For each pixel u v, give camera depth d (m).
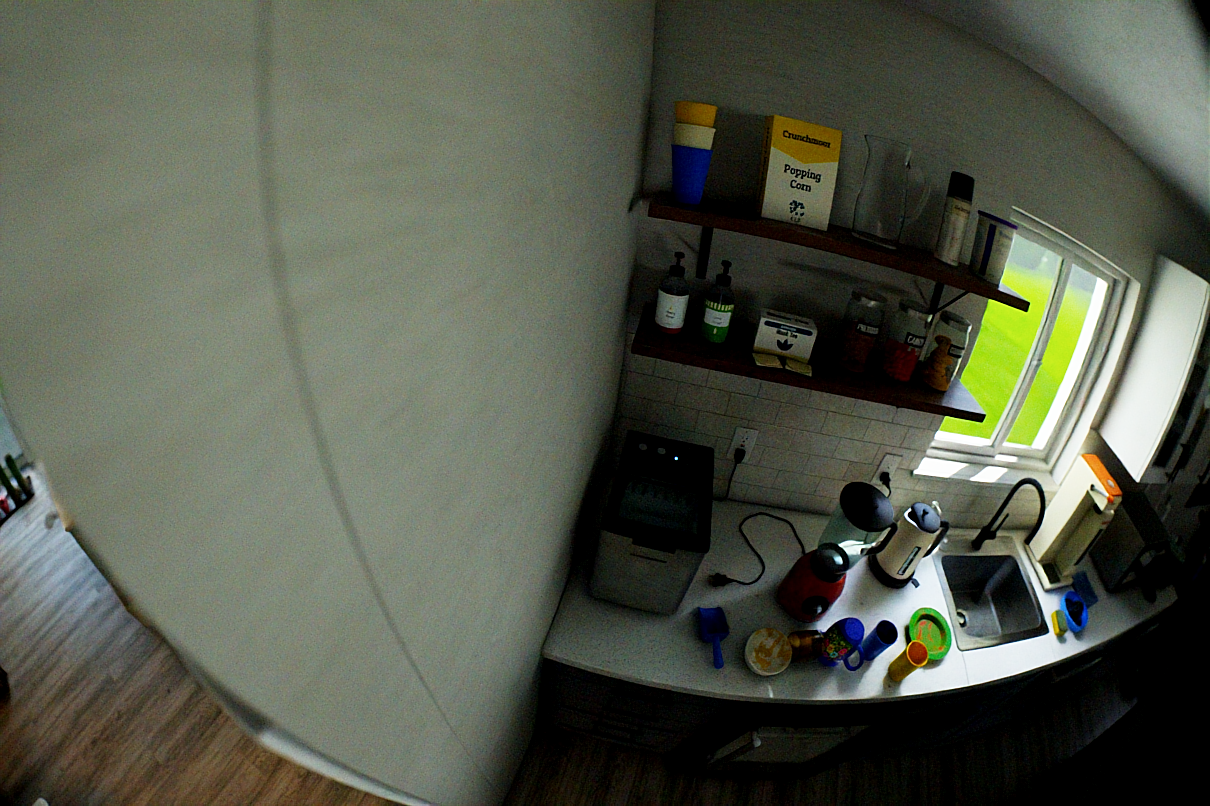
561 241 0.391
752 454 1.124
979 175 0.618
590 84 0.392
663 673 0.727
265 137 0.094
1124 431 0.395
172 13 0.053
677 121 0.746
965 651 0.534
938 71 0.577
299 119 0.103
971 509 0.887
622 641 0.808
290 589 0.122
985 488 0.844
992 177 0.600
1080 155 0.408
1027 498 0.766
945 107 0.603
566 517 0.724
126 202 0.058
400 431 0.189
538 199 0.313
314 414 0.134
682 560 0.760
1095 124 0.334
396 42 0.133
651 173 0.947
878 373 0.781
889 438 0.944
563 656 0.775
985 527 0.819
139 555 0.064
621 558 0.813
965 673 0.477
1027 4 0.245
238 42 0.074
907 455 0.936
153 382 0.072
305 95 0.102
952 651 0.556
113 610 1.048
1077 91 0.322
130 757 0.473
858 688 0.584
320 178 0.118
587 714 0.984
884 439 0.952
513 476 0.373
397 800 0.221
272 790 0.712
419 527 0.218
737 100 0.810
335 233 0.130
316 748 0.125
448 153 0.186
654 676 0.723
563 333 0.458
